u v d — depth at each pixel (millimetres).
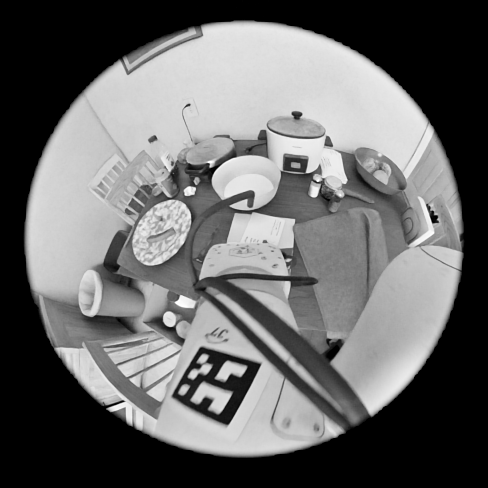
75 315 549
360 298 316
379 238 376
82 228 751
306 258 393
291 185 517
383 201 434
